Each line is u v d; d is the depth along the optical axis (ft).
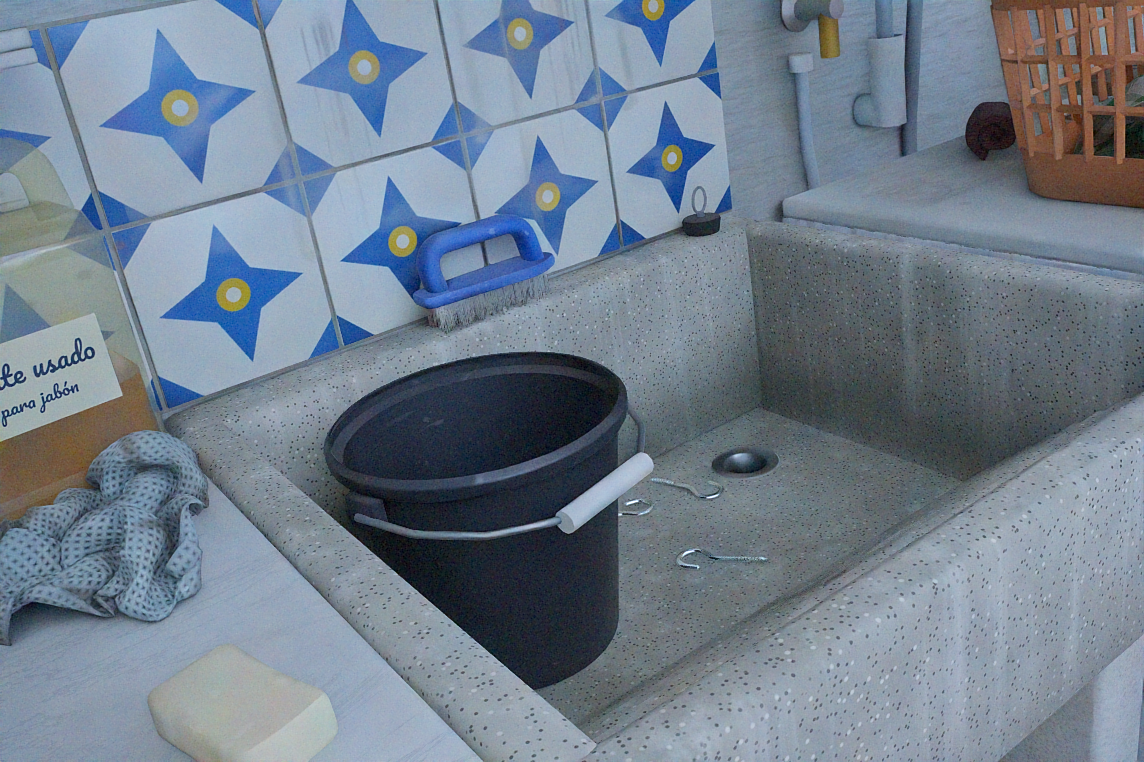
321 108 2.858
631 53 3.401
